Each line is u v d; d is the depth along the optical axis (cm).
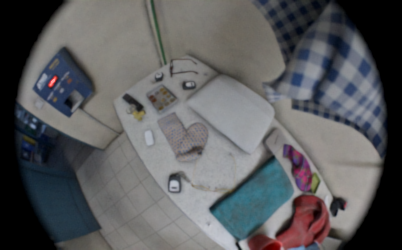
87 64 47.0
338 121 8.8
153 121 43.1
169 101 46.5
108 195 98.5
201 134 40.5
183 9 34.2
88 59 45.0
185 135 39.5
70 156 112.3
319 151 29.8
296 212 24.4
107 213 87.2
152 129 41.8
